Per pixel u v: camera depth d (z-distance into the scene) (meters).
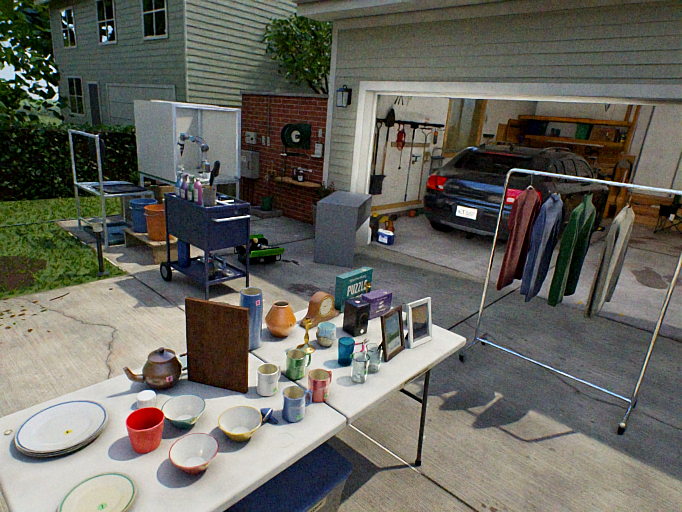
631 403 2.771
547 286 5.197
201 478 1.208
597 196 7.825
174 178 5.337
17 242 5.102
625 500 2.190
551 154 6.352
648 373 3.422
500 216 3.139
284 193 7.493
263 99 7.430
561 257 2.692
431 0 4.725
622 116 10.580
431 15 5.086
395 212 8.147
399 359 1.901
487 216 5.962
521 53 4.504
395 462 2.308
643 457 2.501
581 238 2.895
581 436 2.633
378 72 5.742
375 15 5.602
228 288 4.351
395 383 1.725
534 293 3.098
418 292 4.669
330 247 5.232
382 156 7.386
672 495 2.247
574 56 4.196
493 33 4.669
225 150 6.160
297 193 7.265
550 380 3.206
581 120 10.146
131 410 1.448
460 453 2.411
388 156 7.511
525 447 2.500
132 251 5.177
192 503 1.129
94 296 3.926
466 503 2.096
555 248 6.987
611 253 2.529
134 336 3.319
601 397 3.049
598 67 4.079
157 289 4.186
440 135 8.586
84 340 3.207
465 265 5.727
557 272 2.731
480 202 6.033
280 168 7.448
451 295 4.665
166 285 4.296
